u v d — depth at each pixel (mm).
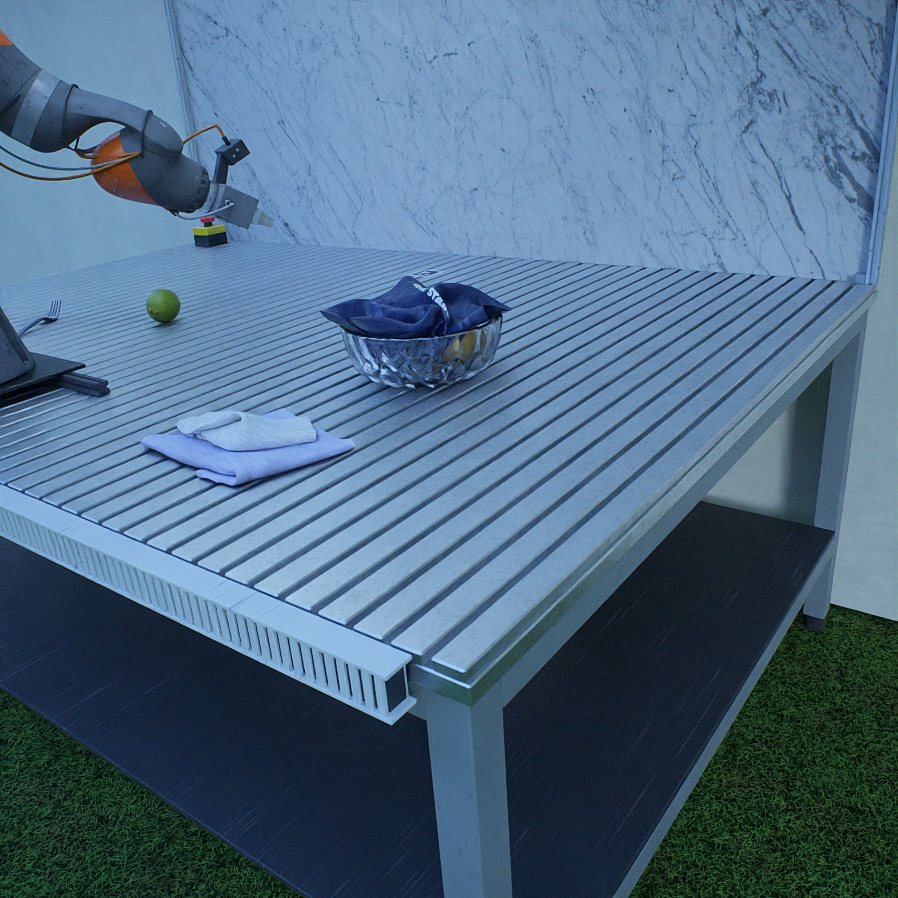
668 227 1724
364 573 724
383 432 1015
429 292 1179
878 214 1473
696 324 1358
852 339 1538
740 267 1666
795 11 1448
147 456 996
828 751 1477
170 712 1317
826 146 1496
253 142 2337
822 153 1504
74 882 1329
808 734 1519
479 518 797
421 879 1006
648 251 1769
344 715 1285
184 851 1373
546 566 710
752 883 1247
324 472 919
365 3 1959
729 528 1727
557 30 1712
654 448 918
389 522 803
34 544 888
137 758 1227
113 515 862
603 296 1575
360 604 676
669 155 1669
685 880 1260
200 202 1638
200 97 2398
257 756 1216
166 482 923
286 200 2342
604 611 1490
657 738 1195
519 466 904
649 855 1065
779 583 1531
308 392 1172
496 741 663
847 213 1516
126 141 1530
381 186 2126
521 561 720
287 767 1192
